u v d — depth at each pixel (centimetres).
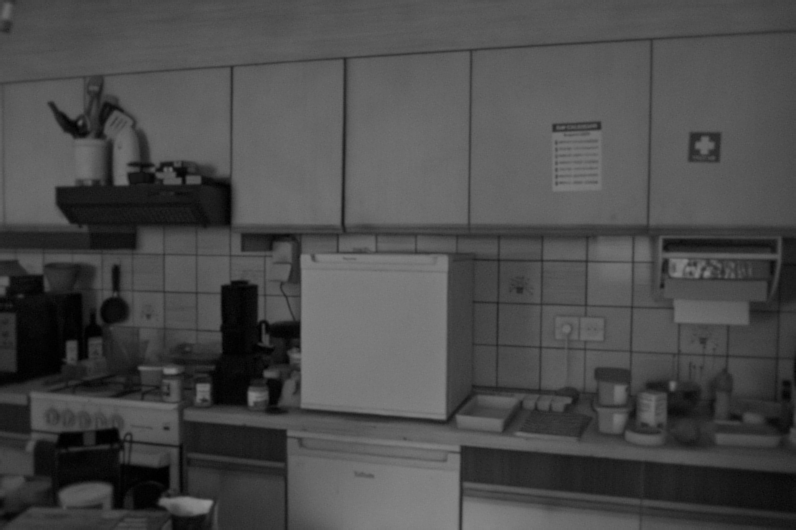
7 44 284.4
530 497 208.7
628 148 220.4
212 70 259.1
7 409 259.2
